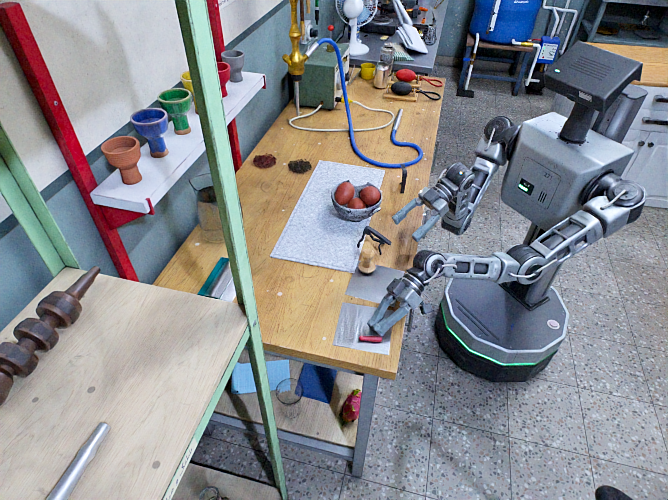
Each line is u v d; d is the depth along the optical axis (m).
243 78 1.353
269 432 1.098
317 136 1.821
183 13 0.469
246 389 1.669
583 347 2.037
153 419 0.643
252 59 1.622
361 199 1.380
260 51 1.679
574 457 1.671
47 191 0.836
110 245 1.012
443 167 3.134
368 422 1.288
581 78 1.142
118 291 0.821
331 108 1.969
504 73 4.427
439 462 1.648
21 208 0.747
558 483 1.602
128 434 0.627
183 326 0.766
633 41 3.545
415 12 3.016
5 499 0.563
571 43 4.096
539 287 1.787
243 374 1.715
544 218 1.392
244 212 1.445
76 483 0.574
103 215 0.964
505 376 1.822
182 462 0.620
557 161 1.284
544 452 1.683
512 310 1.854
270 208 1.463
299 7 2.013
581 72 1.149
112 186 0.928
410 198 1.519
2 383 0.636
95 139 0.932
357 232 1.377
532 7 3.608
